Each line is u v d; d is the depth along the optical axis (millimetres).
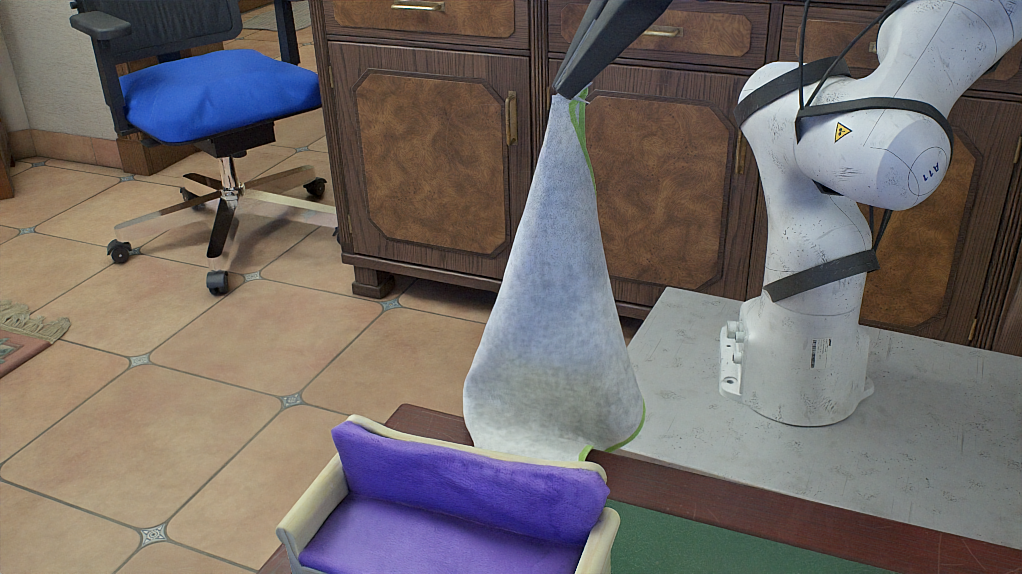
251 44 4853
